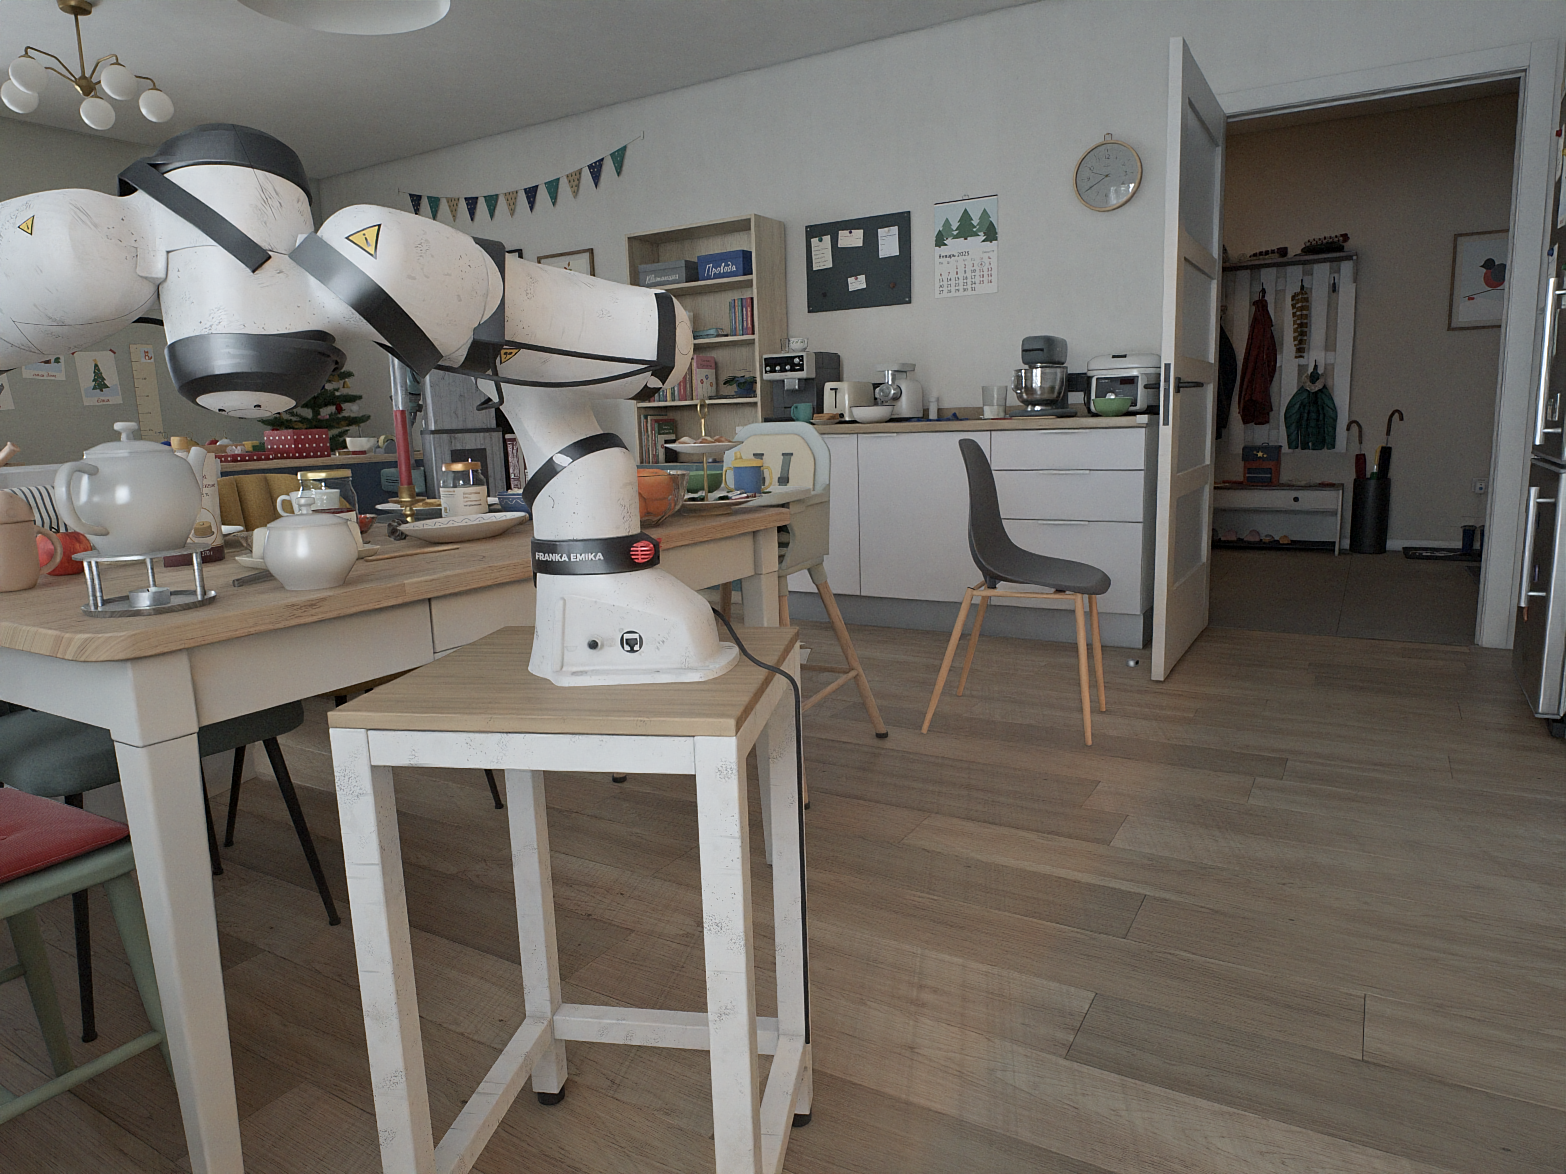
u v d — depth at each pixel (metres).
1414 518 6.154
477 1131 1.125
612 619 0.992
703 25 4.323
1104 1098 1.344
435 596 1.232
